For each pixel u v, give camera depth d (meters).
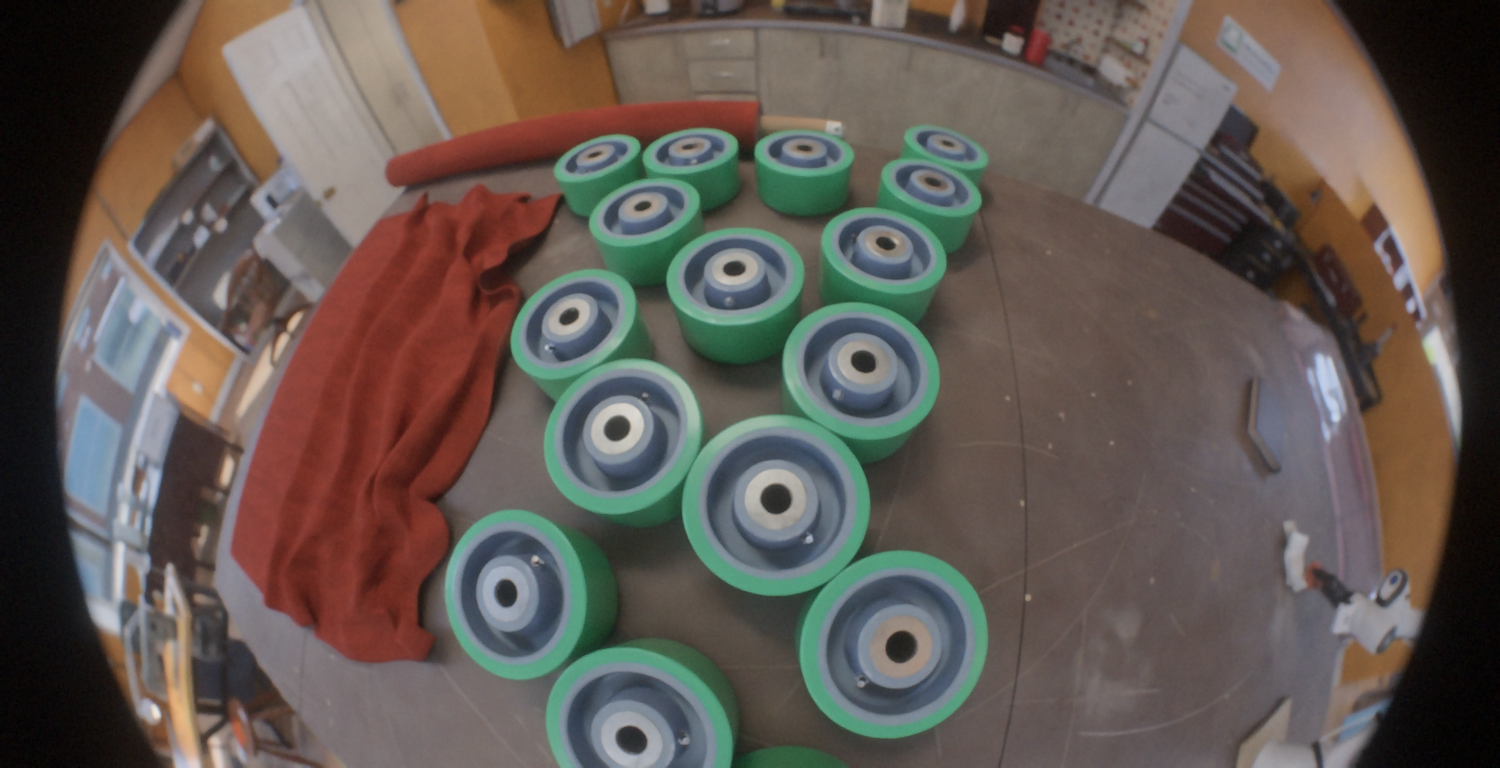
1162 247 0.789
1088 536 0.473
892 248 0.606
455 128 1.436
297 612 0.367
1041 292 0.688
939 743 0.366
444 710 0.375
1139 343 0.630
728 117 0.813
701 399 0.599
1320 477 0.412
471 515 0.519
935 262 0.576
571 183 0.729
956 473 0.533
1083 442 0.542
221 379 1.675
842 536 0.401
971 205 0.649
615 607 0.451
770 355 0.619
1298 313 0.998
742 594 0.473
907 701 0.345
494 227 0.772
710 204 0.787
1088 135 1.643
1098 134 1.605
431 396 0.615
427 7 0.808
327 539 0.457
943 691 0.322
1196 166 1.415
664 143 0.772
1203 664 0.329
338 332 0.725
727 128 0.827
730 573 0.388
